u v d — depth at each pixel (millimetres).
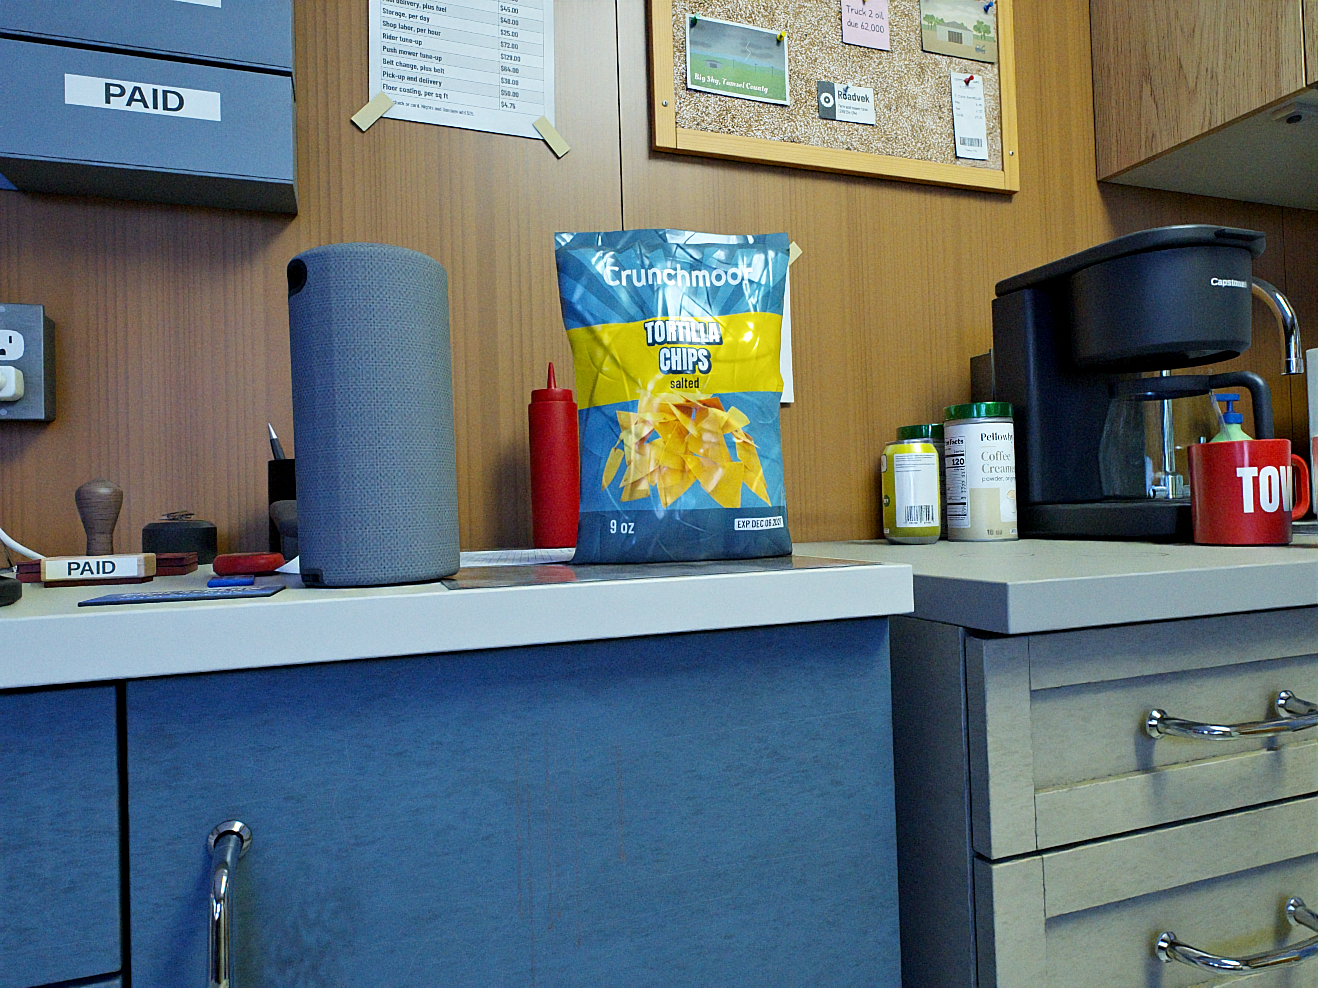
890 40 1202
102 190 857
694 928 515
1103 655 567
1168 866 581
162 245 895
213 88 834
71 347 864
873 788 561
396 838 459
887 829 564
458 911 469
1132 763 583
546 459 928
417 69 988
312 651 424
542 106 1037
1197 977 598
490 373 1008
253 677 437
